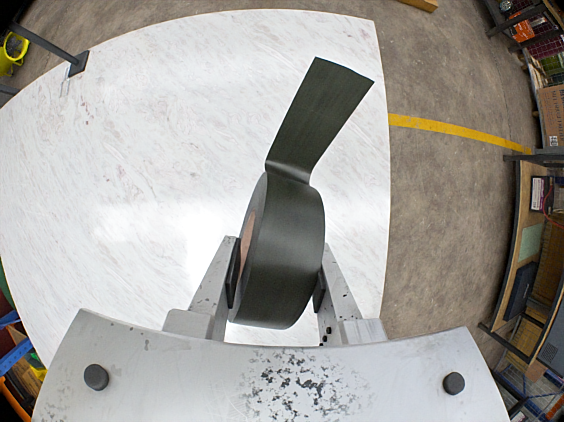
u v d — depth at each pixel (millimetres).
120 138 350
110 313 394
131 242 380
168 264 394
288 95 374
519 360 1352
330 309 80
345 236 421
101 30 838
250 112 372
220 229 396
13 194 312
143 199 372
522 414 701
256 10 339
